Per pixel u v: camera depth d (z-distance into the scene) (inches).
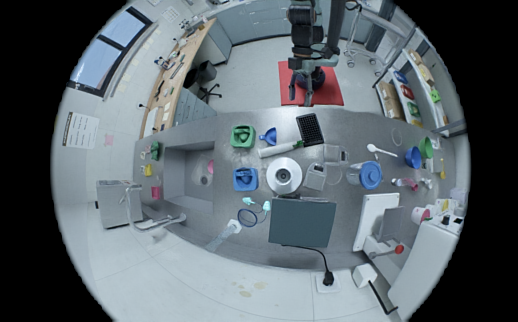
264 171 18.70
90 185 12.84
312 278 11.15
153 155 25.47
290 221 13.46
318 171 16.07
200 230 21.83
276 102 54.61
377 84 35.28
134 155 33.64
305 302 7.40
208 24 34.24
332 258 13.82
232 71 62.76
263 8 30.64
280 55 54.78
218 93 64.25
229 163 20.33
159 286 6.44
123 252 7.80
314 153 16.82
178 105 34.45
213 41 42.79
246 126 18.62
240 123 20.10
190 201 27.84
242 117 20.06
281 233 13.66
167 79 36.02
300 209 13.23
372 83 39.79
